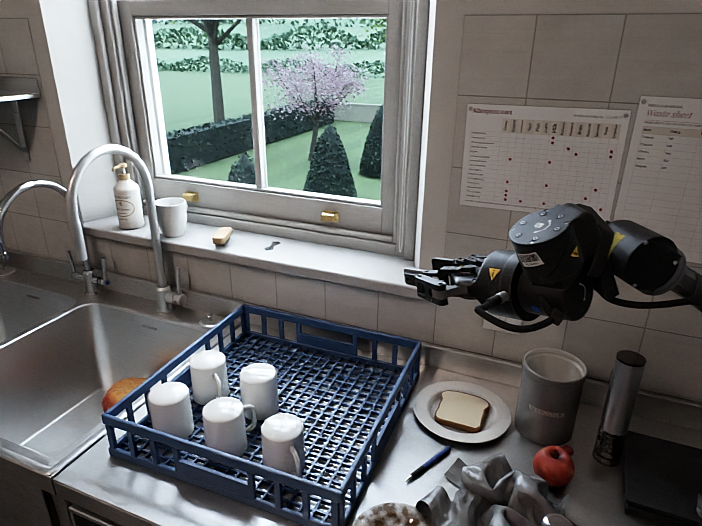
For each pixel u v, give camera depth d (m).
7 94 1.513
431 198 1.199
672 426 1.144
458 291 0.595
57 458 1.041
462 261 0.668
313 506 0.943
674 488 0.948
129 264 1.668
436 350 1.319
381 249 1.450
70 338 1.610
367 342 1.394
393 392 1.084
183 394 1.062
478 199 1.154
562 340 1.195
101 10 1.531
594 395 1.197
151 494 0.965
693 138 0.959
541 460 0.980
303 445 0.987
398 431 1.123
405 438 1.104
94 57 1.576
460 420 1.128
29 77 1.551
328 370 1.326
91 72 1.581
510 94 1.055
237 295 1.535
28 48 1.512
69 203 1.225
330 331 1.430
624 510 0.934
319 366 1.335
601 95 0.993
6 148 1.701
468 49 1.055
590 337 1.167
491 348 1.273
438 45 1.077
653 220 1.033
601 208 1.062
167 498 0.956
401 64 1.260
